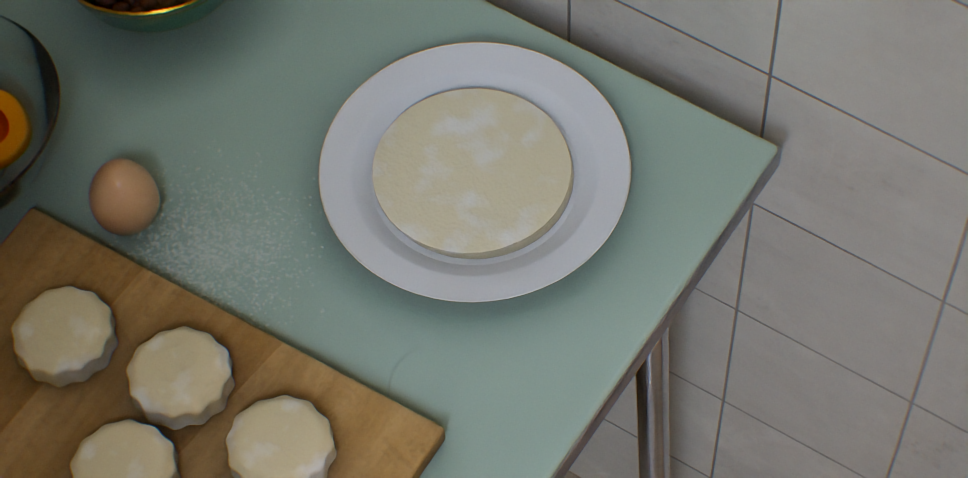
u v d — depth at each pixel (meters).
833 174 1.357
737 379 1.655
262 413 1.158
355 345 1.225
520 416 1.198
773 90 1.324
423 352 1.222
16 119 1.257
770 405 1.656
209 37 1.348
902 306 1.431
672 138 1.296
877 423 1.577
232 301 1.243
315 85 1.325
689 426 1.770
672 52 1.357
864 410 1.574
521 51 1.313
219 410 1.181
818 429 1.640
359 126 1.289
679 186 1.278
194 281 1.251
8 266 1.242
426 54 1.314
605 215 1.248
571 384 1.208
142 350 1.182
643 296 1.238
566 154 1.267
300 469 1.141
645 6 1.335
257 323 1.235
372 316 1.235
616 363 1.214
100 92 1.327
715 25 1.306
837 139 1.324
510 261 1.242
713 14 1.299
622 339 1.223
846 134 1.314
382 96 1.300
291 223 1.271
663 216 1.267
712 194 1.274
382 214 1.264
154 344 1.183
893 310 1.441
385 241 1.247
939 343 1.439
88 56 1.343
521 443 1.189
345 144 1.282
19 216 1.279
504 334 1.227
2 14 1.364
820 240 1.427
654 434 1.579
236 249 1.262
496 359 1.218
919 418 1.535
